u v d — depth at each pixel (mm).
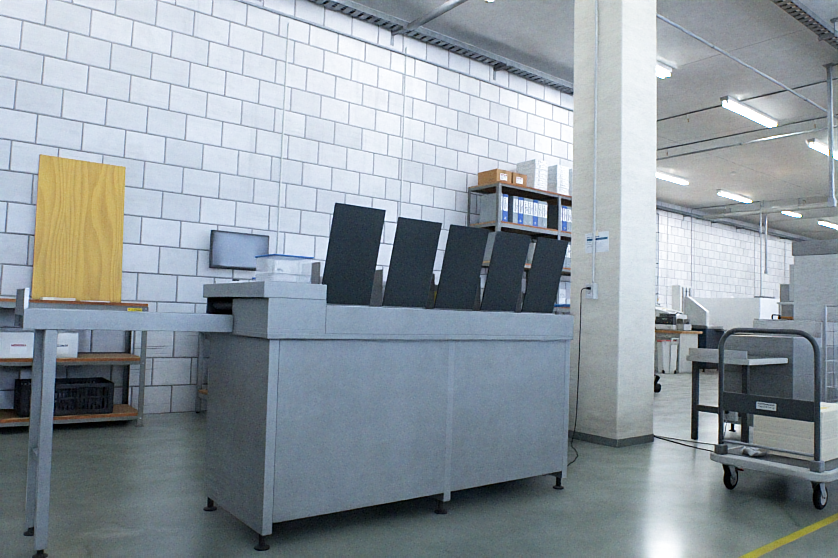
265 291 2344
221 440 2693
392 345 2703
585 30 4927
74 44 4940
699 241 17869
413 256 2843
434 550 2413
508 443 3100
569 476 3627
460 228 2963
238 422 2559
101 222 4967
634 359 4633
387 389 2682
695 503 3133
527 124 8029
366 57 6596
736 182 14175
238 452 2542
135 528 2518
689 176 13782
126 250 5146
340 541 2474
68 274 4771
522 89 7991
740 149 11490
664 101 9156
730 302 12283
